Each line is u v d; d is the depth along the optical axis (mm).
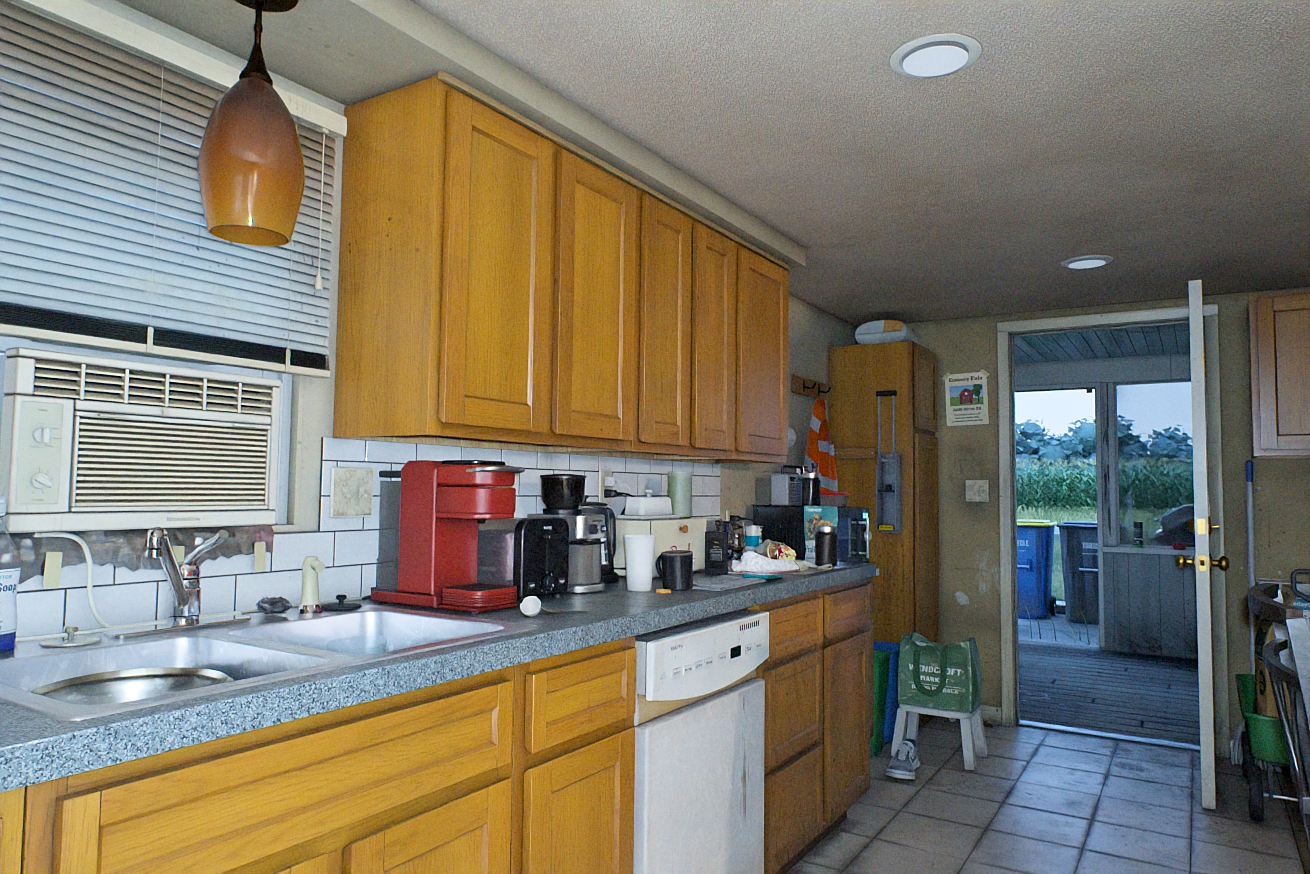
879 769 3709
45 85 1443
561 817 1618
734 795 2187
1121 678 5610
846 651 2913
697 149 2406
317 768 1177
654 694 1856
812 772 2657
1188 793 3458
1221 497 4001
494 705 1463
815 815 2669
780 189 2717
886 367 4427
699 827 2032
